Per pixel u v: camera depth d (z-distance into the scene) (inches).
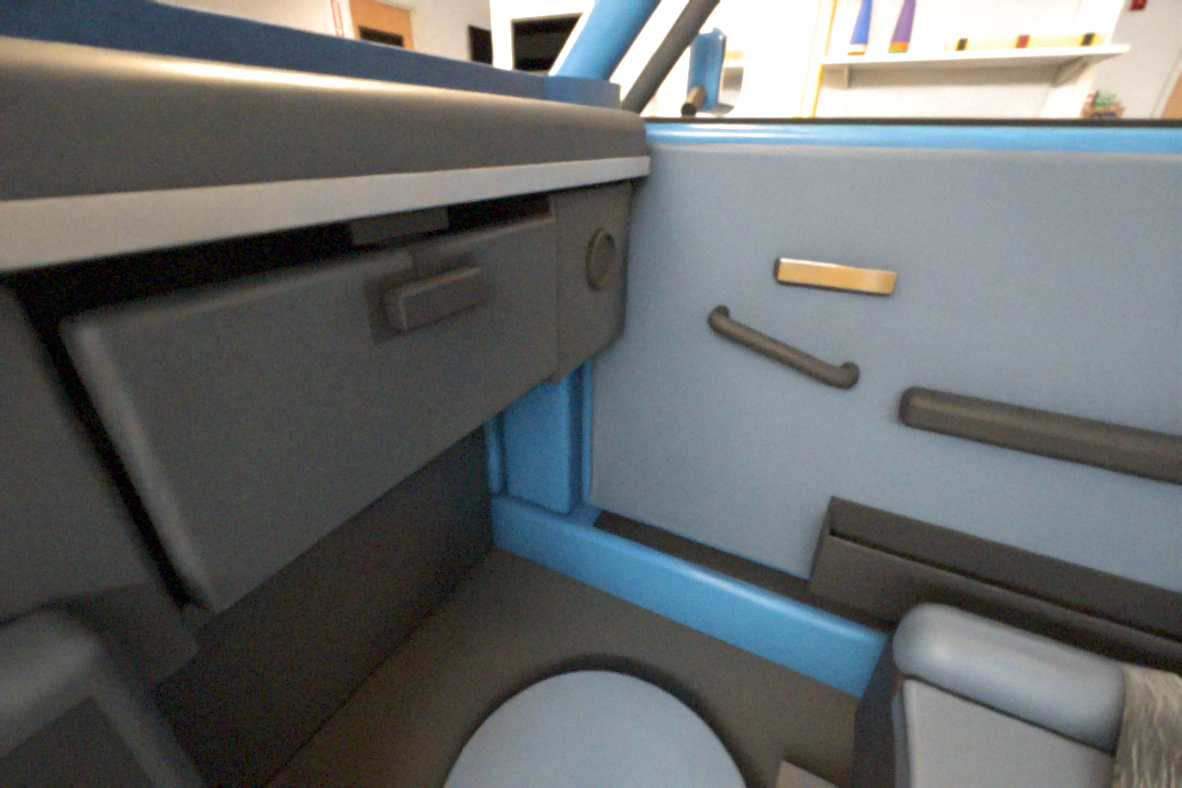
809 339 24.01
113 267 15.56
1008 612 22.41
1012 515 23.07
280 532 10.87
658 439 30.31
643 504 32.93
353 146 9.89
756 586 31.02
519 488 37.41
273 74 8.67
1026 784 14.80
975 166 18.80
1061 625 21.60
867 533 26.47
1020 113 75.39
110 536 8.39
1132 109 219.50
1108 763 15.34
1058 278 19.01
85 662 7.18
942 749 15.61
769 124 22.51
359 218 10.80
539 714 26.69
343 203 9.82
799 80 68.28
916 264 20.87
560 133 16.24
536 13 100.93
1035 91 73.77
